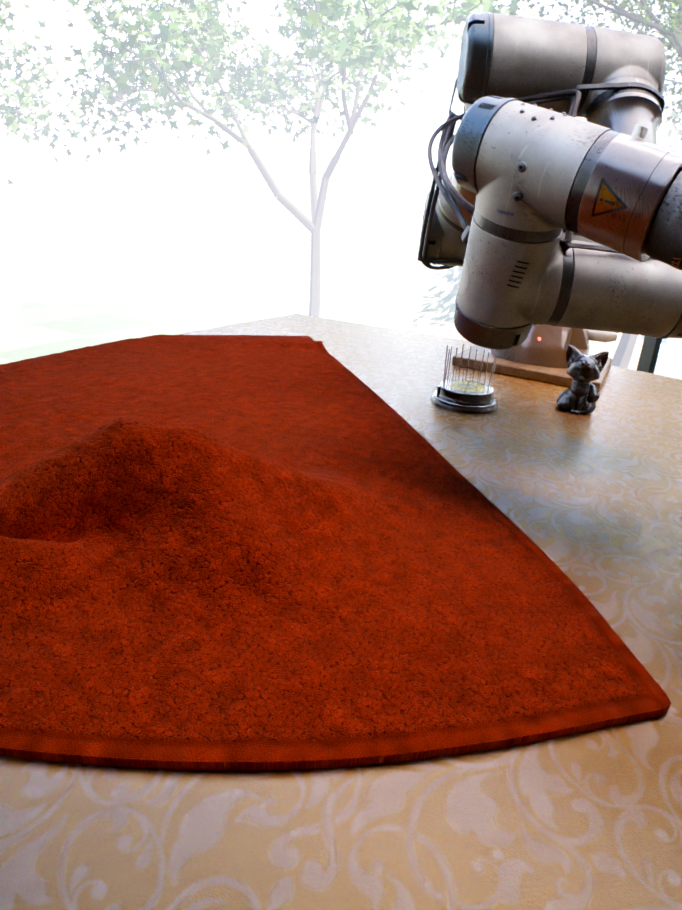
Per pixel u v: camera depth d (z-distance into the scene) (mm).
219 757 163
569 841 146
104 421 425
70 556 238
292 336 795
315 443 409
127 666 195
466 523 310
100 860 133
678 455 449
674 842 144
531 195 320
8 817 140
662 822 151
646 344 1573
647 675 204
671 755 174
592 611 241
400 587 250
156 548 248
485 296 383
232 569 239
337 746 170
